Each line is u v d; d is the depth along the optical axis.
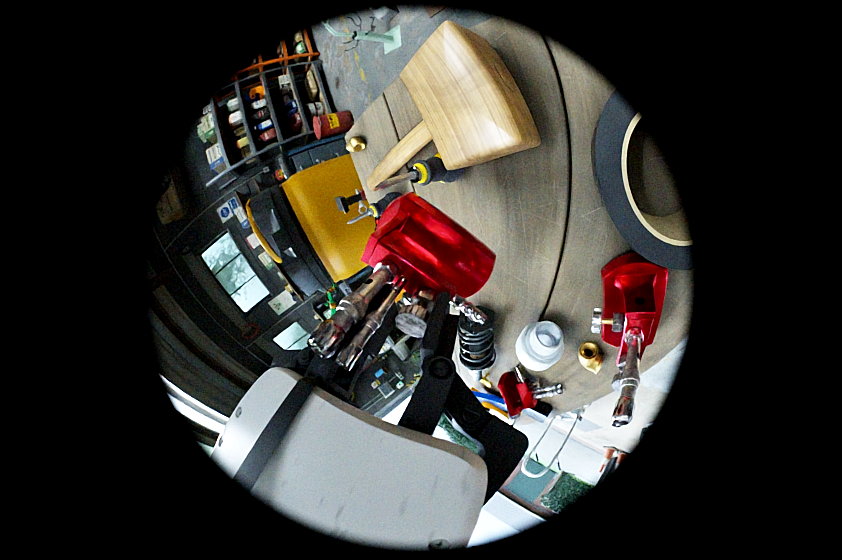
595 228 0.094
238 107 0.565
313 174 0.781
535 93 0.062
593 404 0.861
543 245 0.148
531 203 0.134
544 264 0.158
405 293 0.510
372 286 0.089
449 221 0.126
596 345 0.130
